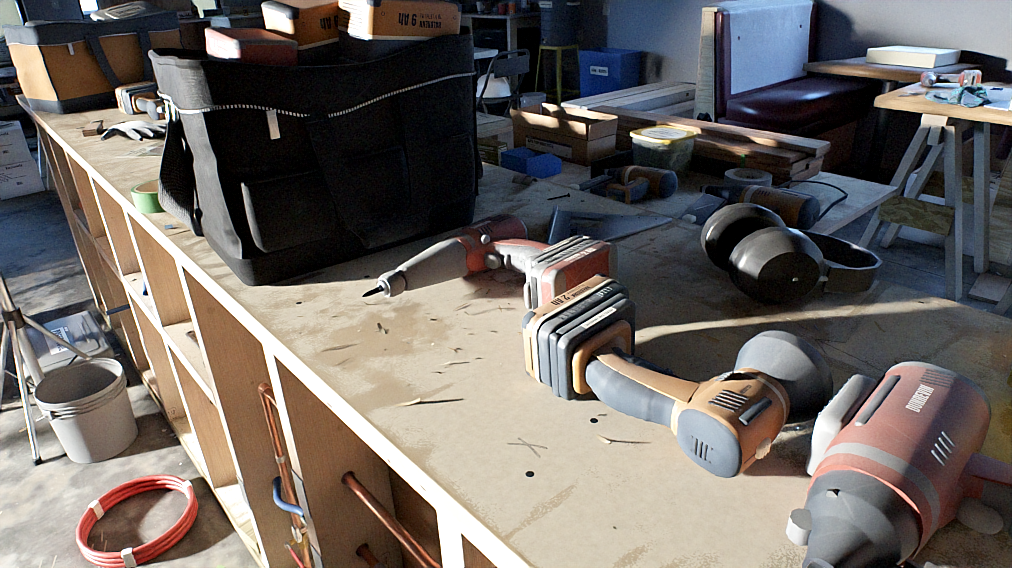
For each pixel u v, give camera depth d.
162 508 1.750
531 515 0.460
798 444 0.515
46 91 1.967
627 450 0.517
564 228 0.924
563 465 0.505
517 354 0.652
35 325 2.007
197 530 1.676
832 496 0.386
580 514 0.459
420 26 0.820
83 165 1.506
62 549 1.624
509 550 0.433
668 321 0.701
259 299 0.781
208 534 1.663
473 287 0.791
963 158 3.691
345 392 0.603
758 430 0.460
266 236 0.761
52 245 3.576
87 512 1.678
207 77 0.687
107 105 2.088
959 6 3.730
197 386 1.635
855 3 4.158
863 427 0.424
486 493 0.480
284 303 0.770
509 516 0.459
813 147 1.661
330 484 0.975
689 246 0.882
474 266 0.793
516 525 0.451
